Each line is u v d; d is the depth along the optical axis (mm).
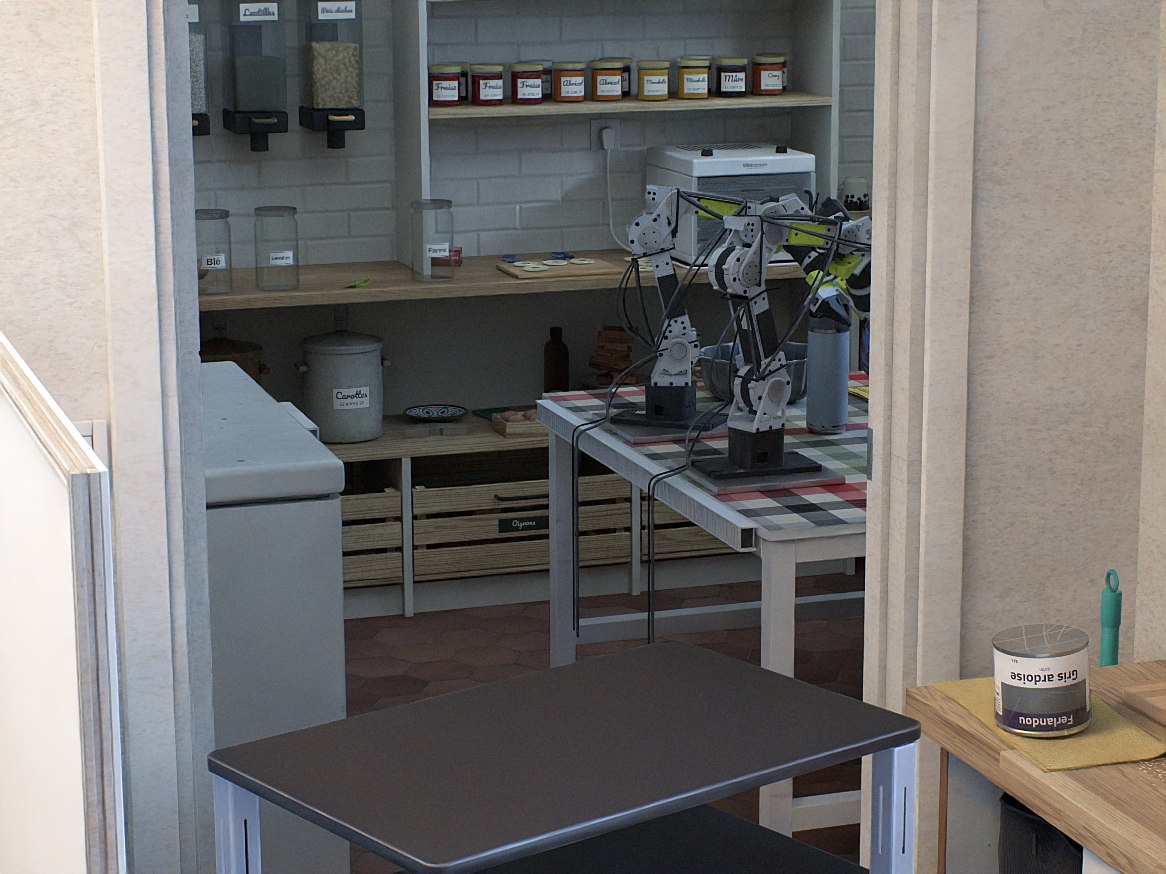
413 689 5838
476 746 2512
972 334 3250
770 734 2543
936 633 3306
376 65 6528
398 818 2322
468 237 6694
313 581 4280
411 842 2265
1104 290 3297
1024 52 3195
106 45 2833
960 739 2777
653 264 5035
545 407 5351
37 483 2136
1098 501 3356
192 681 3072
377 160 6578
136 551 2957
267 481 4222
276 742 2526
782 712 2609
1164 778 2608
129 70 2846
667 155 6591
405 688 5845
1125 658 3417
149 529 2957
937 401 3240
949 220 3195
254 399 4748
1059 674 2700
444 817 2324
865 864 3442
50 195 2858
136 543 2955
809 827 4479
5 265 2858
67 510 1975
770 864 2684
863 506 4490
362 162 6567
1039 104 3216
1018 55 3193
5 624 2446
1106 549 3374
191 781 3046
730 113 6852
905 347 3238
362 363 6334
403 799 2370
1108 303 3302
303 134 6505
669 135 6810
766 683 2702
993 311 3253
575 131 6727
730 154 6537
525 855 2269
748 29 6820
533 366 6808
